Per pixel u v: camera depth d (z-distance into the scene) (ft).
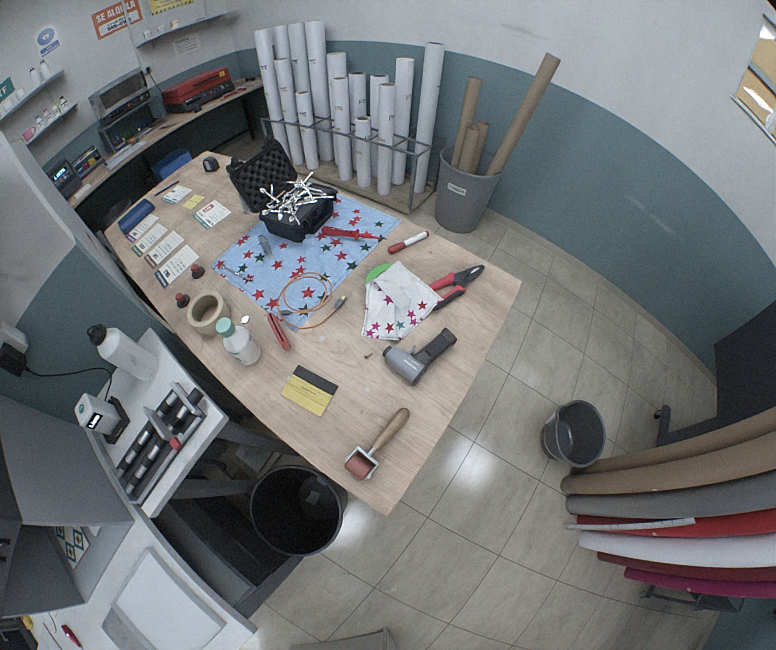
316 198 2.430
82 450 1.297
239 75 6.865
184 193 3.014
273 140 2.199
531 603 2.976
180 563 1.204
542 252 6.502
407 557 3.545
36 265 0.852
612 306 5.815
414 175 5.726
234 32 5.188
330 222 2.621
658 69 1.724
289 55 5.172
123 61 3.213
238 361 1.952
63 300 1.143
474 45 3.572
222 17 4.468
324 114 6.457
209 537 2.254
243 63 6.356
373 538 3.693
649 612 2.191
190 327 2.073
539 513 3.787
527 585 3.167
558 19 2.202
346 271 2.336
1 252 0.565
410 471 1.644
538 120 4.225
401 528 3.774
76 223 1.737
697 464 1.479
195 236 2.584
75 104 2.610
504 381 4.918
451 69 4.305
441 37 3.728
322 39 4.457
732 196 2.087
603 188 4.385
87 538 1.052
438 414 1.815
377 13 3.708
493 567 3.397
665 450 2.203
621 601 2.587
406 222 2.640
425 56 3.888
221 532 2.536
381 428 1.769
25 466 0.629
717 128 1.561
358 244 2.483
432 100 4.733
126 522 1.172
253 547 2.686
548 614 2.804
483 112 4.809
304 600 3.118
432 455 4.326
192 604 1.037
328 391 1.855
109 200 5.822
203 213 2.766
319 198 2.428
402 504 3.958
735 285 2.972
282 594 3.137
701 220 3.013
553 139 4.350
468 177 5.050
